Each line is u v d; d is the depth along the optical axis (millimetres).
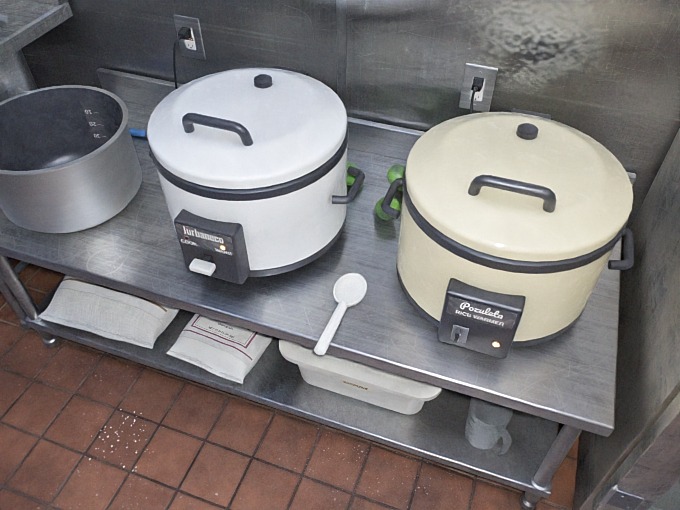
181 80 1889
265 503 1623
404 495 1638
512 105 1556
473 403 1671
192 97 1320
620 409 1295
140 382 1891
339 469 1690
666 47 1328
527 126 1205
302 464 1700
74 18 1861
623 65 1388
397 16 1494
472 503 1622
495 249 1042
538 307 1142
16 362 1945
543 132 1222
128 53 1886
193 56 1797
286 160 1193
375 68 1619
